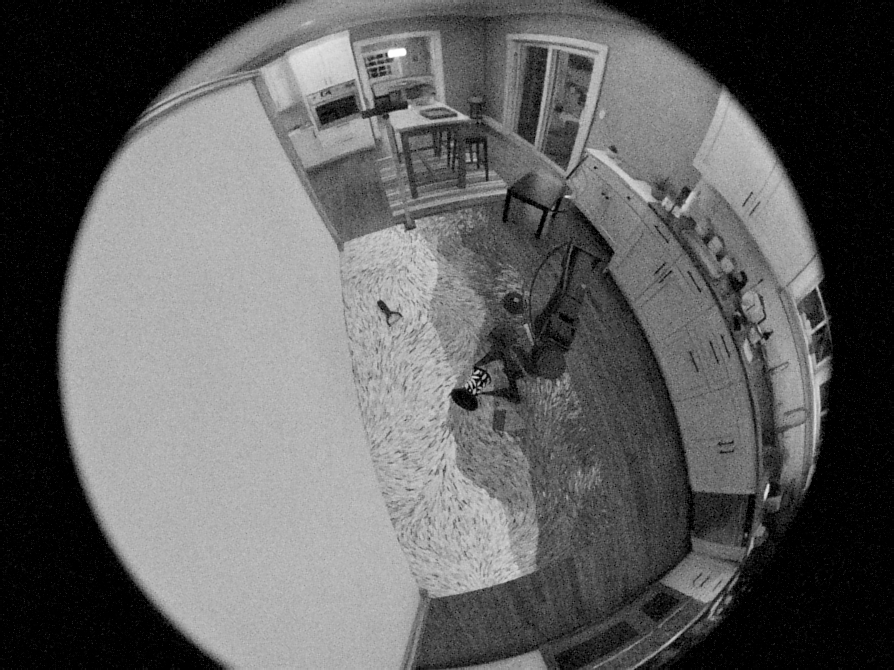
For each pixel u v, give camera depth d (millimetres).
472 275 1012
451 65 1939
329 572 292
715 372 892
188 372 193
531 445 772
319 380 608
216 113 137
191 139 112
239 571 128
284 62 840
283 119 1995
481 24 990
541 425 793
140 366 108
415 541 675
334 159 2909
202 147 154
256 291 396
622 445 1385
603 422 1459
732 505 523
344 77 1510
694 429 1112
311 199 798
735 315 680
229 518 171
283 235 543
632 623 481
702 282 864
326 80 1442
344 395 752
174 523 82
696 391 1086
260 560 175
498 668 591
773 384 487
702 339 981
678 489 1163
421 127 1482
